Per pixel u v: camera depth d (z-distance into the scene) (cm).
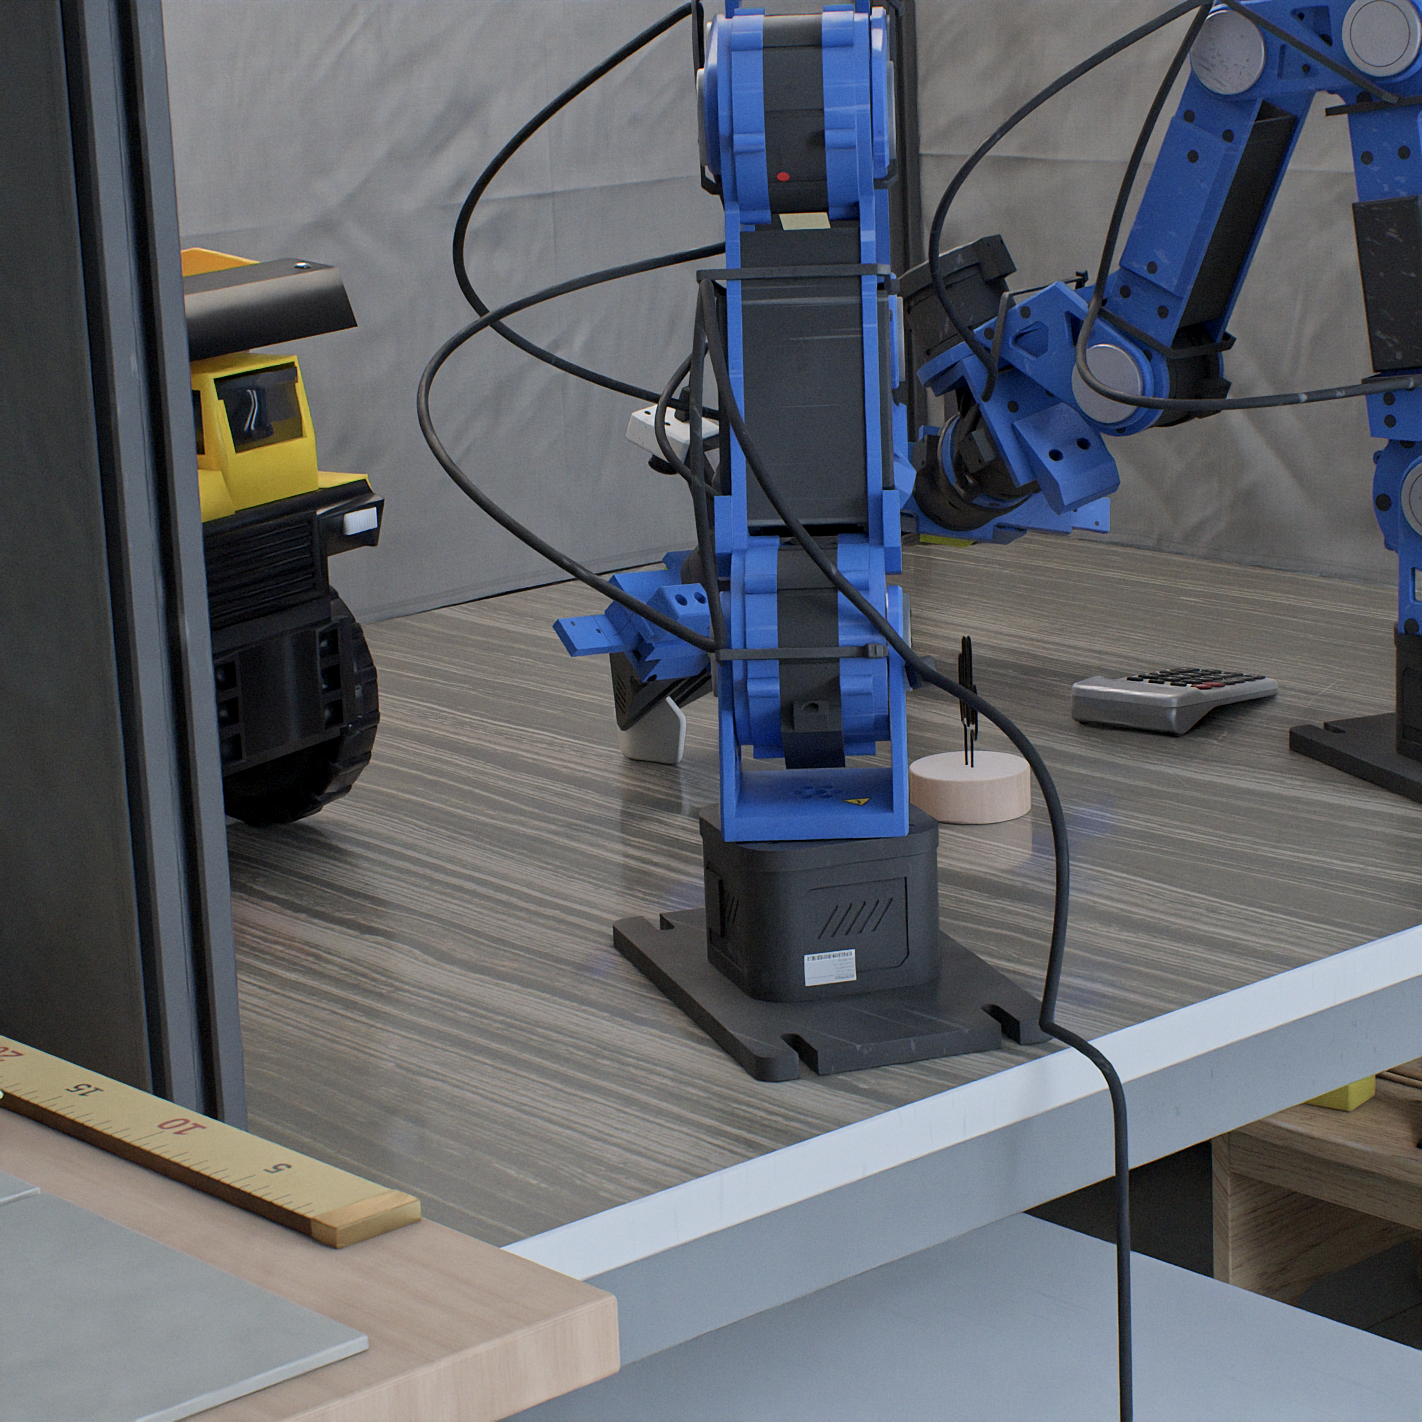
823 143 150.8
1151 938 159.0
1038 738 195.0
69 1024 120.5
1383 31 174.3
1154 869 169.5
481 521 238.1
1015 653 215.5
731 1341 244.0
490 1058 147.1
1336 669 207.8
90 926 117.9
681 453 185.6
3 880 121.9
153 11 110.7
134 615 113.4
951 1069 143.3
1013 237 250.0
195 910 117.1
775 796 151.8
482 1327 91.8
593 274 170.2
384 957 161.3
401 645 225.4
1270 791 182.3
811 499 152.0
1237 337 235.7
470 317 235.1
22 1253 97.0
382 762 196.3
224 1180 101.2
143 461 112.8
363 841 180.6
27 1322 92.4
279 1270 96.1
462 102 232.3
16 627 118.3
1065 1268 253.8
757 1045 144.0
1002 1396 233.5
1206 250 184.4
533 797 187.6
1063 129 243.9
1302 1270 292.4
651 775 191.0
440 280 232.8
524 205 236.8
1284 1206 289.5
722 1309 136.0
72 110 110.4
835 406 152.3
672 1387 237.1
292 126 223.2
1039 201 246.9
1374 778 182.6
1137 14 237.5
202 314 169.7
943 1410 231.8
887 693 148.5
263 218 223.1
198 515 114.4
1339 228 228.1
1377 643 213.8
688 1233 132.9
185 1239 98.6
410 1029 151.2
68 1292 94.2
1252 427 236.2
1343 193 227.3
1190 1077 152.0
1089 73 241.6
